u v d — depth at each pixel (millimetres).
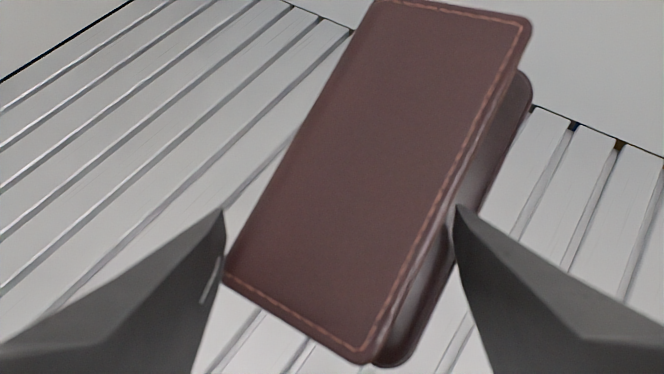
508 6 435
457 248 123
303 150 130
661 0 360
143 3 603
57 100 500
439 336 351
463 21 129
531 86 144
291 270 118
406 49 131
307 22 577
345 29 569
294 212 124
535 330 85
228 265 125
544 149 456
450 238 132
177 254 99
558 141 462
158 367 91
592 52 419
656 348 57
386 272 109
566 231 403
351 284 111
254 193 428
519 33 122
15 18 503
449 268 132
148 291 86
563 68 446
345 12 556
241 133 480
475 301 111
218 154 463
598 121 463
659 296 368
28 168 450
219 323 358
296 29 569
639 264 386
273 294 117
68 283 378
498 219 410
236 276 122
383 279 109
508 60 120
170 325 94
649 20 375
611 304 80
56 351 63
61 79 519
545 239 398
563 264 398
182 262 98
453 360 352
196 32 567
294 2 595
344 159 125
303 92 505
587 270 381
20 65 530
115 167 447
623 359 63
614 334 73
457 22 129
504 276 95
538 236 400
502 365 100
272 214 125
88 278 390
